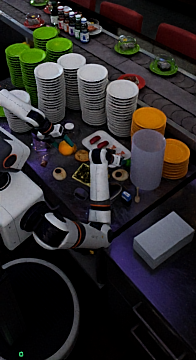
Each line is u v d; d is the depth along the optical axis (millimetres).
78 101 2163
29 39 2800
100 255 1780
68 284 1995
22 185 1284
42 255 2384
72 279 2245
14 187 1280
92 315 2079
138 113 1835
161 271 1441
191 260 1461
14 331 1733
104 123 2110
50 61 2203
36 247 2430
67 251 2385
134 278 1431
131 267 1465
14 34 2996
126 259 1492
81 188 1722
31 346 1789
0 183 1267
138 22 3153
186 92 2017
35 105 2300
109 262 1575
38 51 2150
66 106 2221
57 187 1802
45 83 1950
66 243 1206
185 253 1485
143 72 2198
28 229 1241
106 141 1971
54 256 2369
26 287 2007
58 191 1783
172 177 1743
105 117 2057
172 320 1306
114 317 1875
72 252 2132
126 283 1517
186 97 1985
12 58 2271
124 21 3299
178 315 1316
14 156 1154
